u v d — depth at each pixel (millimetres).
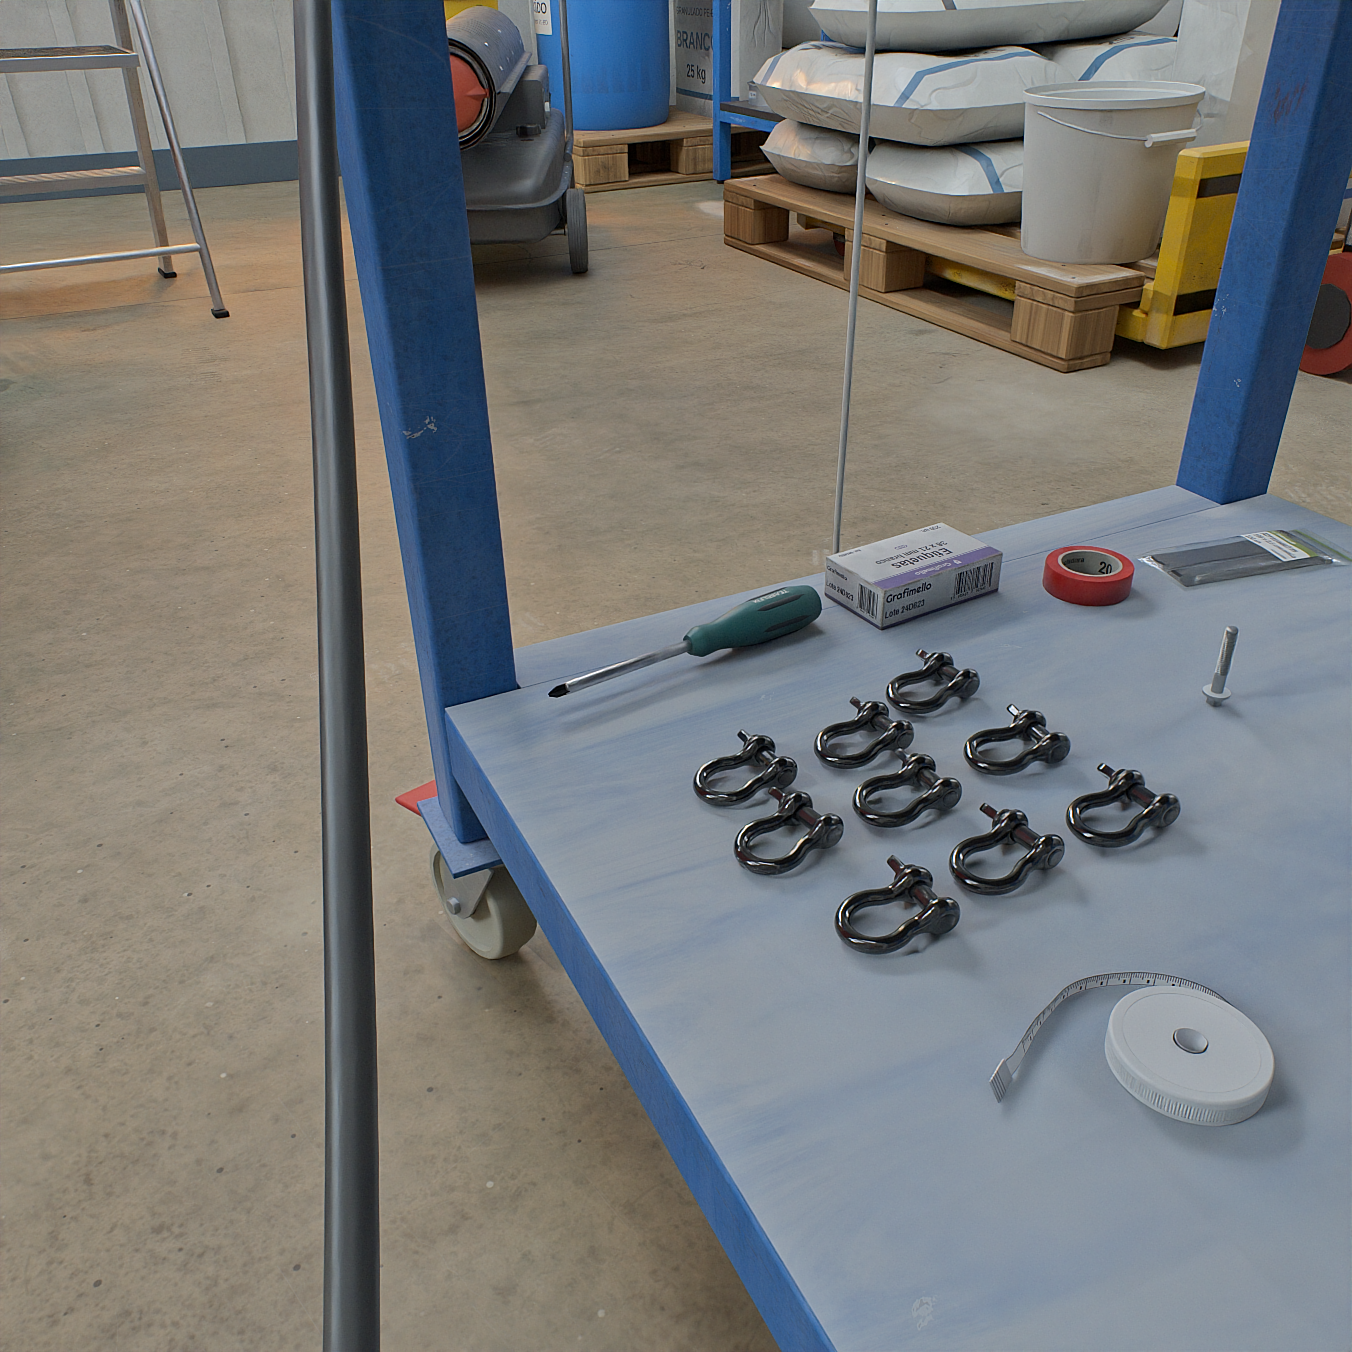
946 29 2309
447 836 798
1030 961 541
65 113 3552
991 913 568
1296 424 1791
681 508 1587
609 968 543
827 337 2248
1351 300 1895
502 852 676
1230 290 909
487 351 2221
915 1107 475
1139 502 970
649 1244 692
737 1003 523
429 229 602
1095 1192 443
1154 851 603
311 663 1262
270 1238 702
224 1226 709
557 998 853
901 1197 442
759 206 2792
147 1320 664
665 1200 715
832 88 2400
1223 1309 406
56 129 3560
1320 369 1968
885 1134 465
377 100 566
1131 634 789
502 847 673
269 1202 722
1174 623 800
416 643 751
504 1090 786
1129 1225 431
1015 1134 464
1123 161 1961
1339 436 1744
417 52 565
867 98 823
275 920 929
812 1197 443
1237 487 961
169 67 3609
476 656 727
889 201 2438
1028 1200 440
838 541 1008
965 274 2380
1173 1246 424
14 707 1202
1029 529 932
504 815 648
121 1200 726
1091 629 796
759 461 1724
